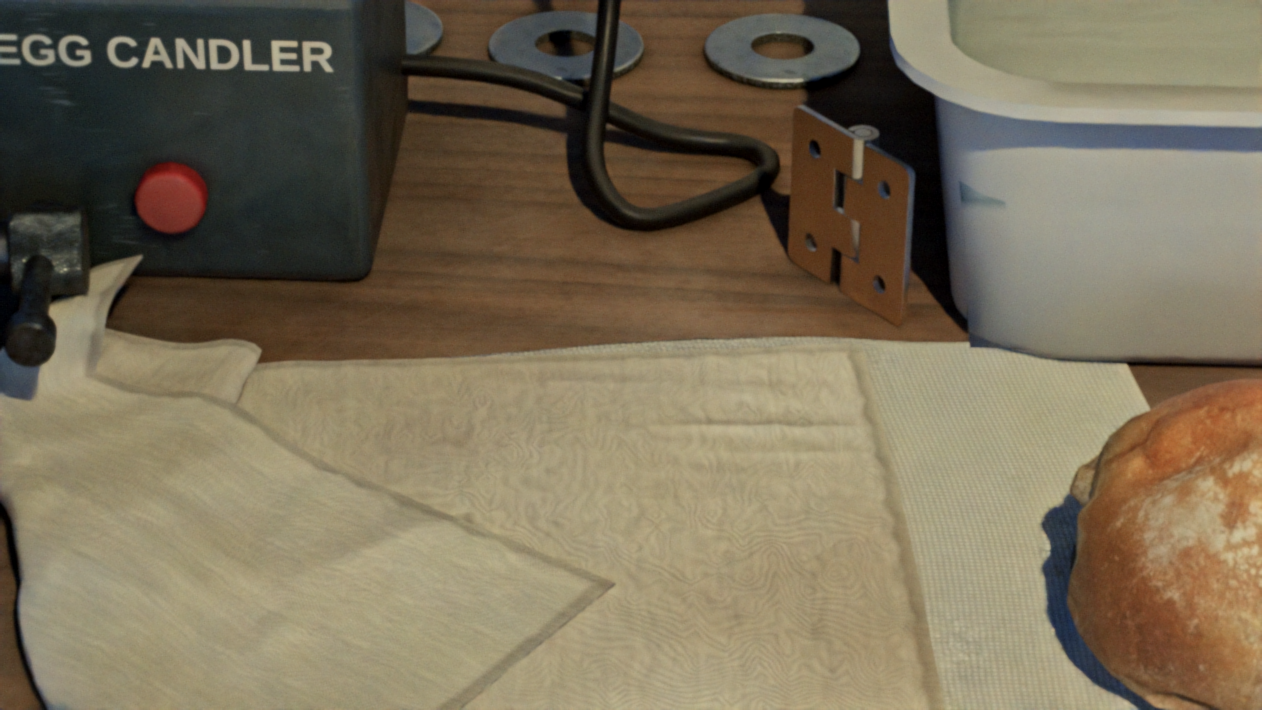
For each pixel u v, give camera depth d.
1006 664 0.749
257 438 0.820
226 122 0.876
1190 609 0.707
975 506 0.807
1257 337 0.856
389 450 0.825
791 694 0.737
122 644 0.739
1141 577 0.715
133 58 0.867
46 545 0.764
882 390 0.854
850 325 0.886
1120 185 0.828
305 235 0.893
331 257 0.897
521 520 0.798
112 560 0.760
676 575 0.778
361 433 0.831
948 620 0.765
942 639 0.758
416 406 0.843
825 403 0.846
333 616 0.759
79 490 0.785
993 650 0.754
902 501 0.809
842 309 0.894
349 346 0.875
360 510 0.798
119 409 0.839
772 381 0.855
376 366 0.860
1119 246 0.839
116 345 0.871
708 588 0.773
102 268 0.875
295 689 0.734
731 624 0.760
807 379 0.856
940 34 0.837
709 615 0.763
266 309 0.892
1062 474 0.819
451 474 0.816
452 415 0.840
